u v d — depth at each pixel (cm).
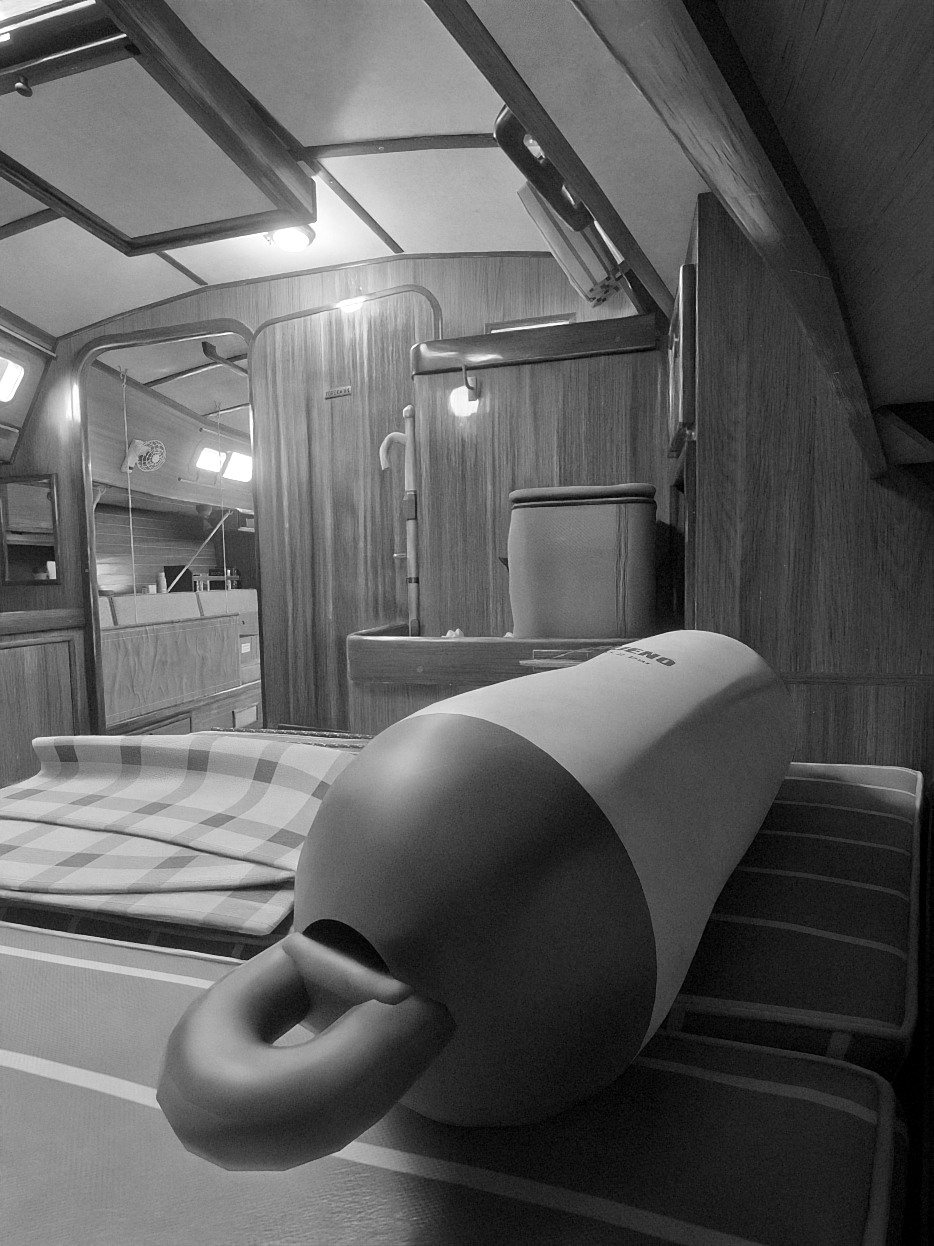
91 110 117.1
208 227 156.7
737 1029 35.9
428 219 169.8
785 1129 27.9
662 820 27.5
